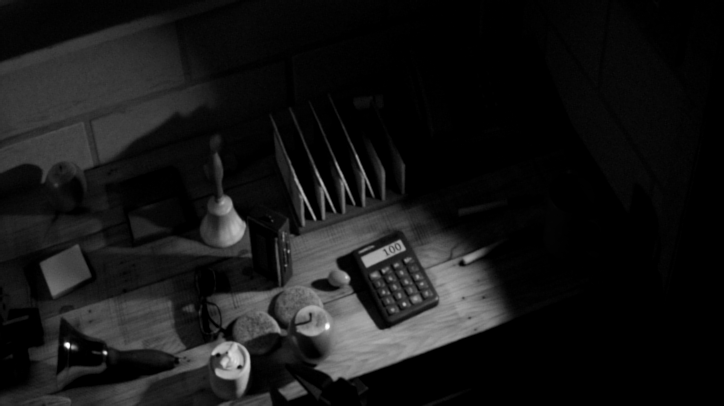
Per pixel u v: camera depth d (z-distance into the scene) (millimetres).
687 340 1877
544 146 1964
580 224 1742
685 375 1950
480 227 1863
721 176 1619
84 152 2051
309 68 2080
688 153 1601
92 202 2010
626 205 1872
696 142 1571
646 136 1744
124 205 1991
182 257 1902
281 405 1483
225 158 2016
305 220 1907
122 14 1897
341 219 1906
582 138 1994
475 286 1786
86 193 2027
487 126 1975
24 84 1921
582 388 1987
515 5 2125
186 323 1811
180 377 1744
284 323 1780
